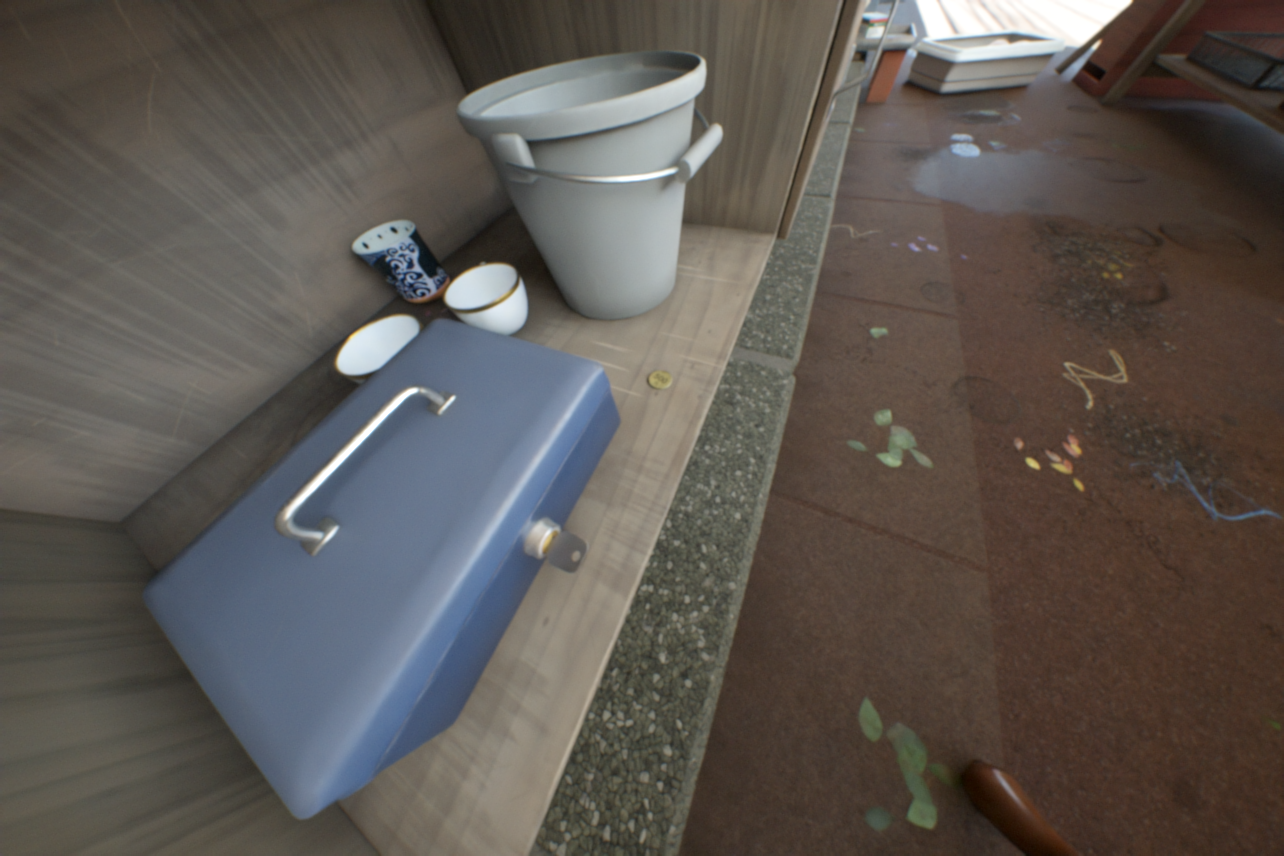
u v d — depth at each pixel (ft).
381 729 0.393
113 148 0.723
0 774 0.362
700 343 1.044
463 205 1.586
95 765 0.417
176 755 0.477
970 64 4.303
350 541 0.493
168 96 0.765
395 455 0.577
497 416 0.601
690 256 1.343
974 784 0.922
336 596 0.448
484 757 0.542
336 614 0.434
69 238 0.710
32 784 0.370
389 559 0.470
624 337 1.102
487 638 0.575
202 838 0.407
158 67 0.738
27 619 0.540
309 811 0.339
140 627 0.643
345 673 0.393
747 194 1.291
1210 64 3.020
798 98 0.987
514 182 0.707
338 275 1.219
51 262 0.699
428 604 0.433
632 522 0.742
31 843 0.329
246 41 0.843
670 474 0.798
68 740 0.426
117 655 0.568
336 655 0.406
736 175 1.250
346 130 1.099
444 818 0.504
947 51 4.353
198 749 0.499
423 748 0.557
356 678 0.390
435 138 1.368
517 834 0.486
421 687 0.436
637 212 0.808
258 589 0.466
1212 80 2.862
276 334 1.110
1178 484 1.362
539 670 0.603
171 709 0.533
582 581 0.683
